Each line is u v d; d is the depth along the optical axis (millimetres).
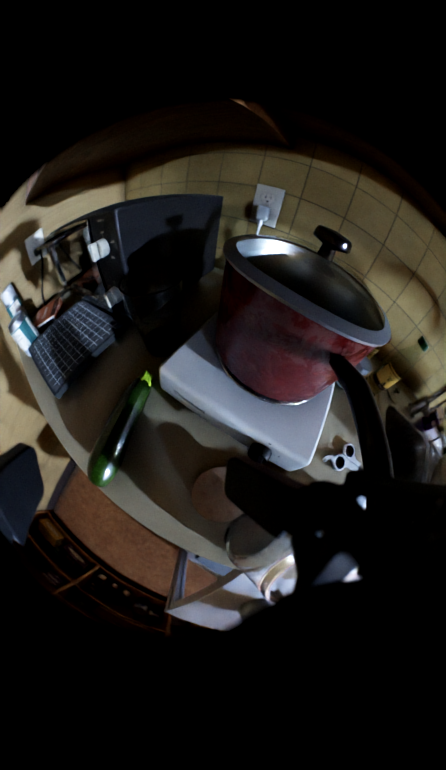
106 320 301
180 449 229
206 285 427
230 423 207
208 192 281
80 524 599
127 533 680
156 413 250
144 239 180
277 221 291
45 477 529
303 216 249
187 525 176
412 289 194
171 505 188
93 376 262
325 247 114
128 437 202
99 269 205
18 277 174
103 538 602
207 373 224
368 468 65
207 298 397
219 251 436
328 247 112
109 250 160
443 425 272
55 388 206
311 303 96
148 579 488
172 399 265
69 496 688
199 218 241
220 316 188
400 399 334
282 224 292
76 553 359
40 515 385
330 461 241
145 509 178
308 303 96
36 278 254
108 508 742
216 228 308
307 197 201
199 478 195
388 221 121
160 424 243
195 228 253
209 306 382
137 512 173
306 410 215
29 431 416
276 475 53
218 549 160
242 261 114
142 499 184
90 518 658
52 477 595
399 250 156
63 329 265
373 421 74
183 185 273
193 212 216
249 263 112
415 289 186
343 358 113
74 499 691
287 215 266
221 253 439
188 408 261
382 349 372
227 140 99
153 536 711
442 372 220
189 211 207
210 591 197
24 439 382
